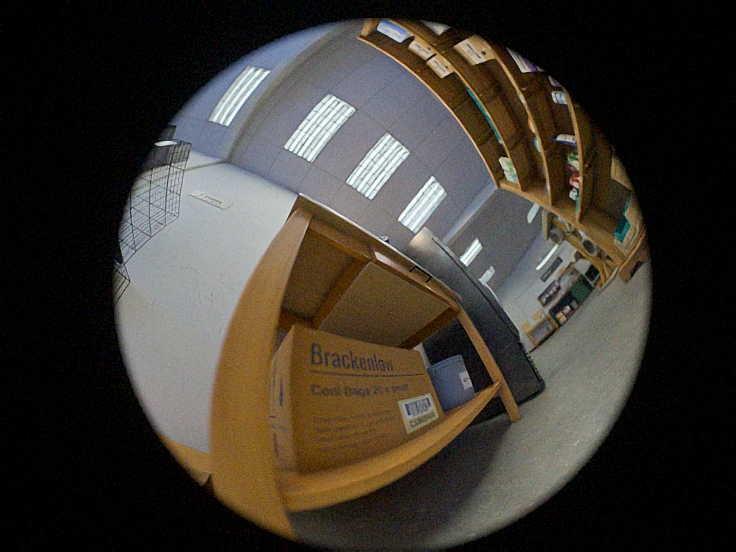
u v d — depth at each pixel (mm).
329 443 140
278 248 232
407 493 210
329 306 620
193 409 157
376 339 826
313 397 181
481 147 1136
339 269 612
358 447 158
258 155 1383
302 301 678
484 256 4458
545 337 3884
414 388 344
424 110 1605
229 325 108
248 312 133
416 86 1230
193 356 273
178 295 314
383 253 569
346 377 248
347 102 1297
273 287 179
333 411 184
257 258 827
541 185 980
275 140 1352
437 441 165
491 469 183
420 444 173
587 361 292
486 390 524
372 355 333
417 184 2560
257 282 164
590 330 538
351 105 1351
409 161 2238
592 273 2559
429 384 397
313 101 1127
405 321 763
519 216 3904
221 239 663
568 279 3556
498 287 6174
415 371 398
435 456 475
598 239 464
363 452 155
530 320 4622
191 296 375
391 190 2512
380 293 578
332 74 837
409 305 676
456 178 2647
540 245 4886
